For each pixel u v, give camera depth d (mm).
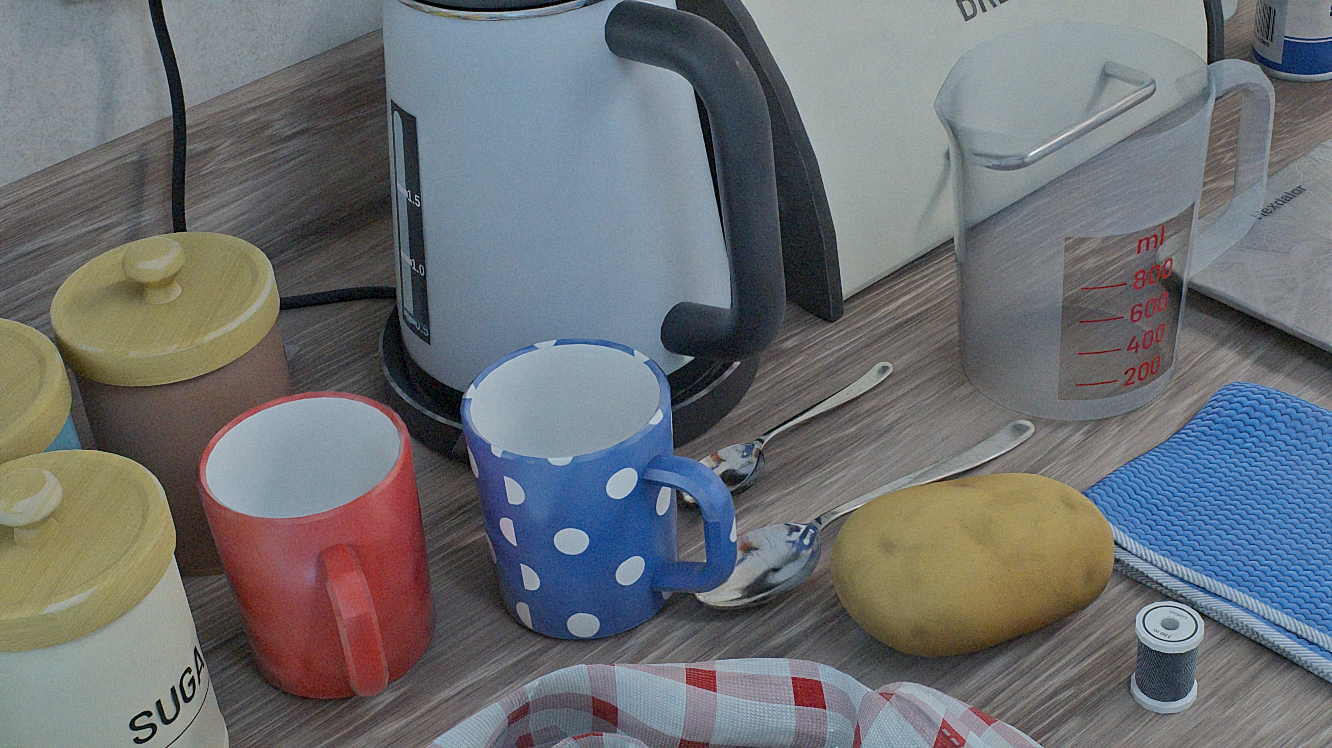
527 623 802
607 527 763
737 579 818
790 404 918
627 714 680
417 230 862
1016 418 896
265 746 766
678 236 866
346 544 735
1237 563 794
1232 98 1117
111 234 992
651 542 782
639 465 756
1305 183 1004
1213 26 1091
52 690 683
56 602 663
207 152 1010
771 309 824
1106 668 765
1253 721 737
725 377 901
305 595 746
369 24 1065
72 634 669
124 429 810
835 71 943
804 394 923
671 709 669
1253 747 727
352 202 1084
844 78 946
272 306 815
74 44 956
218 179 1021
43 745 698
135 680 698
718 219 909
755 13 929
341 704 782
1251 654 765
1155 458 850
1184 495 831
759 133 780
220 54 1012
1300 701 743
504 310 856
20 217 955
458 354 879
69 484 718
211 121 1004
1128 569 807
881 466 876
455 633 810
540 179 823
